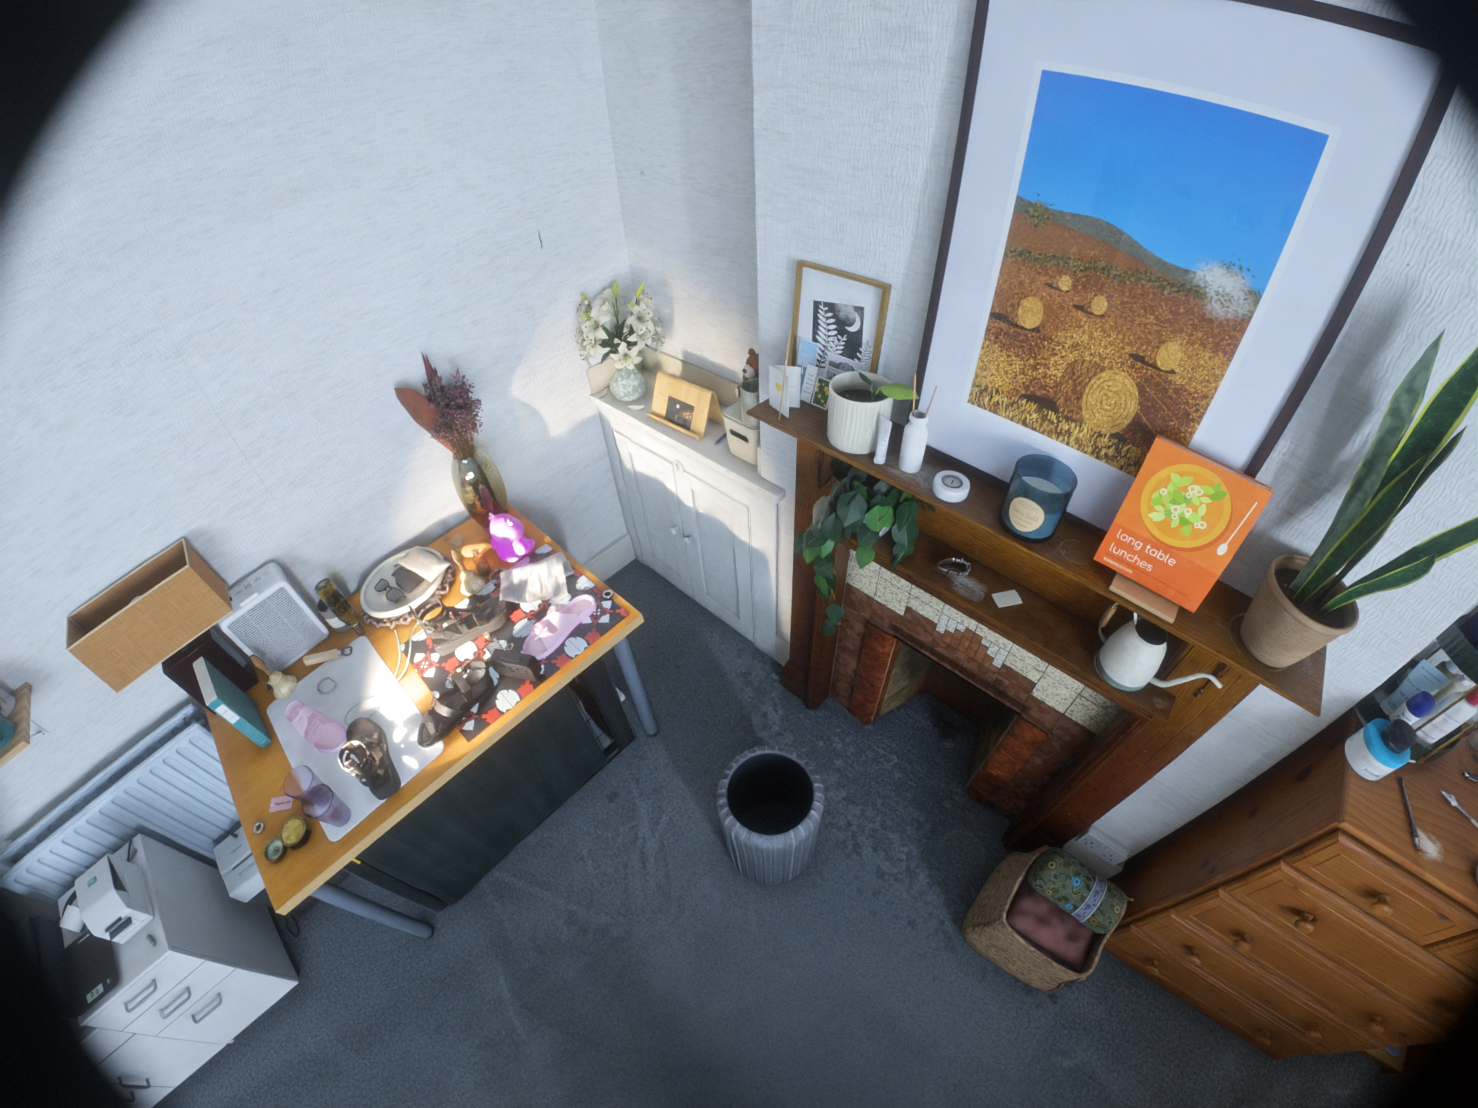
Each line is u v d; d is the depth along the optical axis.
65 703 1.062
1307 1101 1.104
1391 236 0.498
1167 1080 1.237
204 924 1.178
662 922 1.667
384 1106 1.222
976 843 1.817
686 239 1.688
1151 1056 1.293
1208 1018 1.338
